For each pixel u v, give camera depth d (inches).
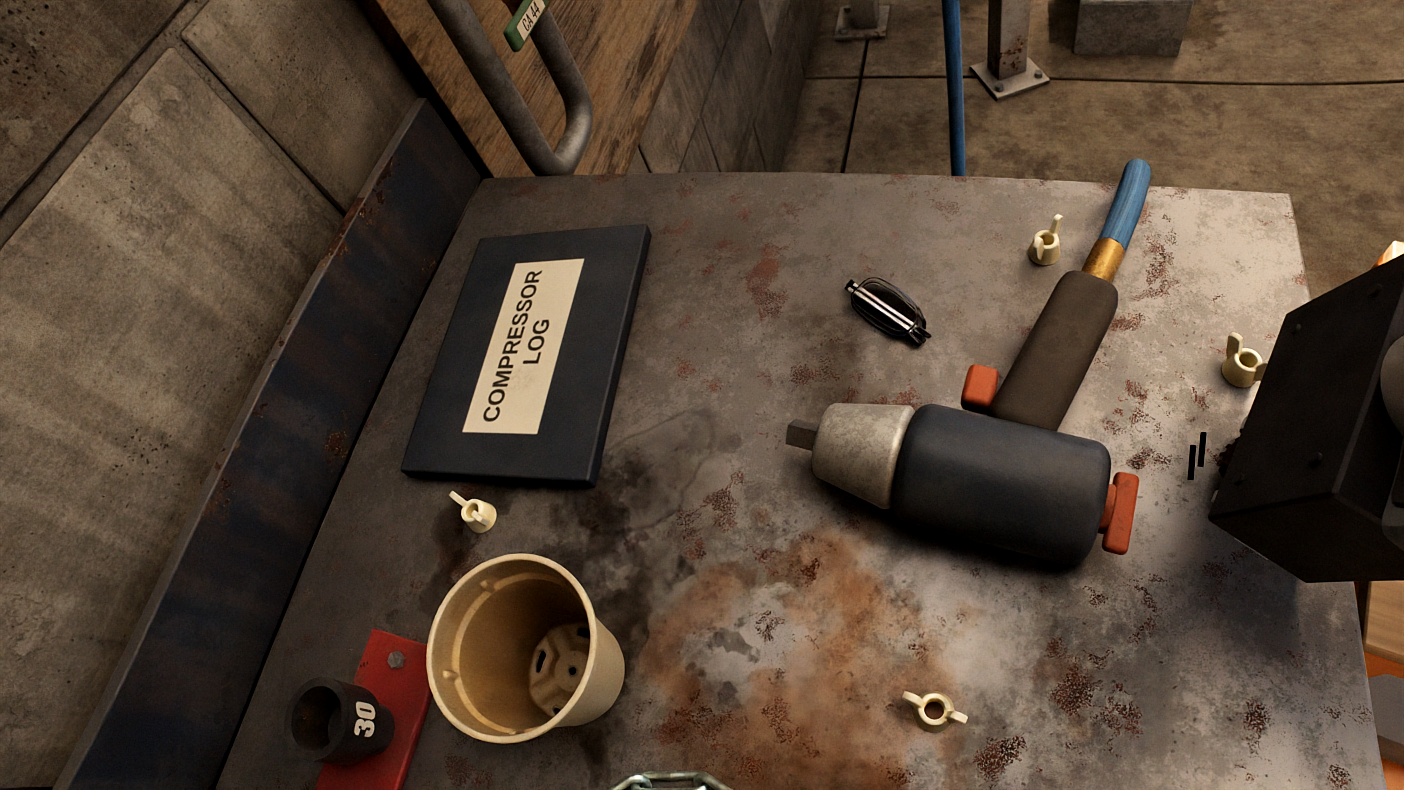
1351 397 10.28
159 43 16.74
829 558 16.68
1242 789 12.26
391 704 17.35
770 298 20.56
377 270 22.35
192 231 18.16
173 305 17.90
